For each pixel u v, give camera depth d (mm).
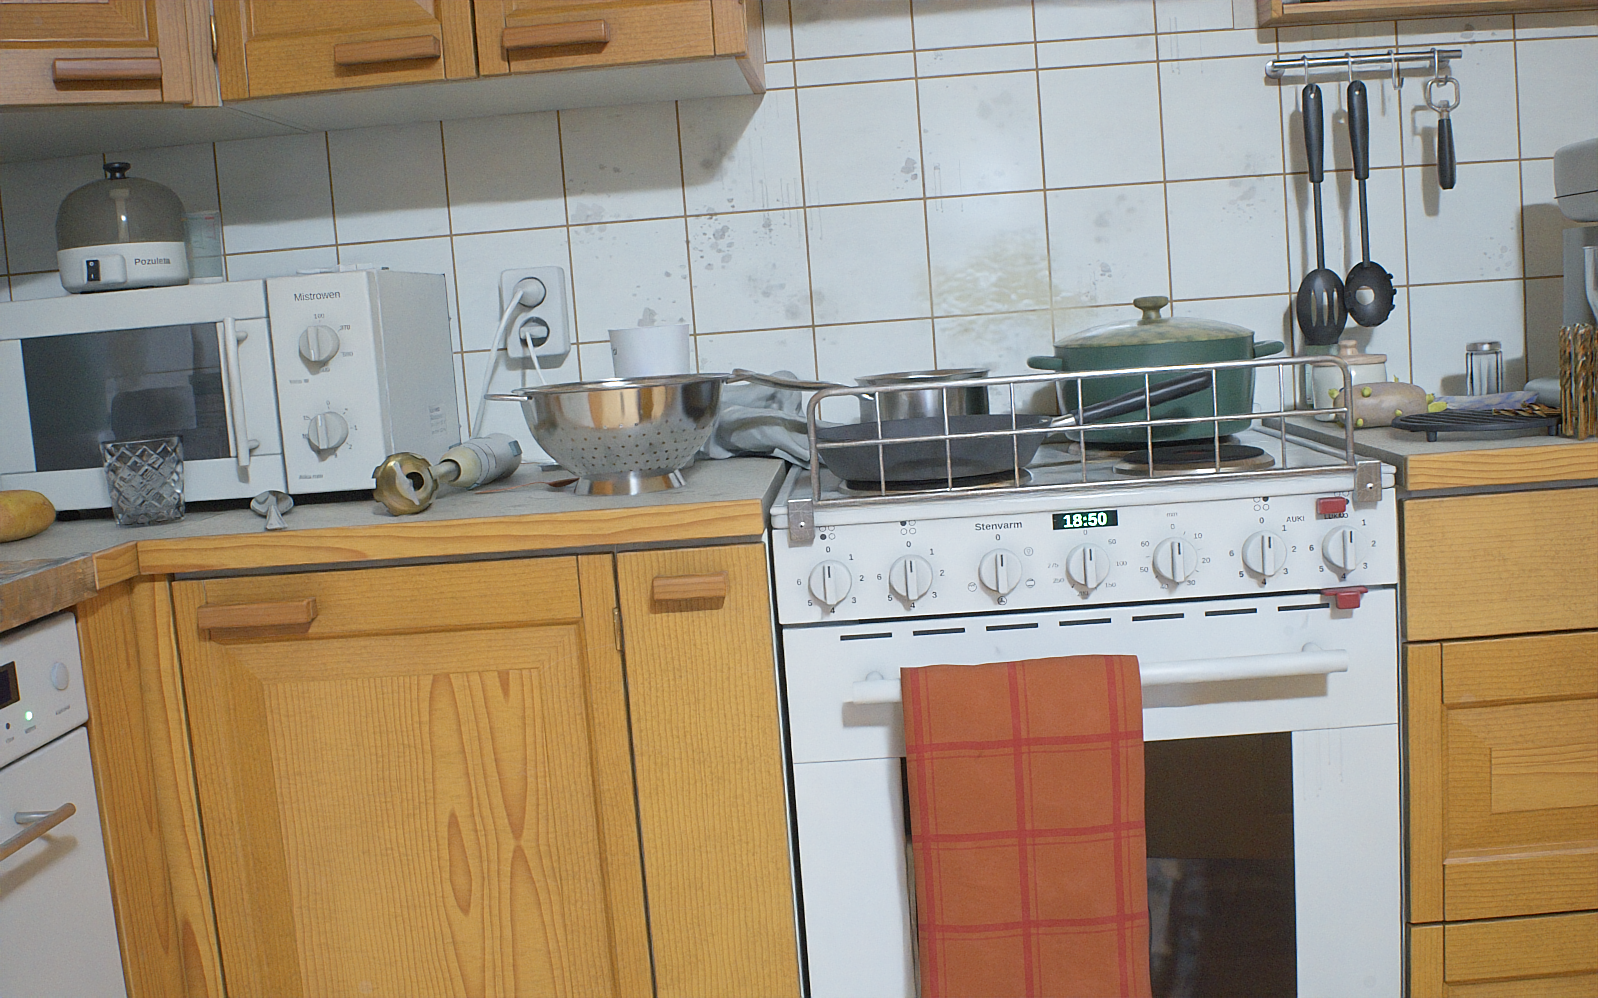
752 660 1574
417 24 1769
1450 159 1972
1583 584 1534
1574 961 1581
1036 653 1559
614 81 1873
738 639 1572
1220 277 2082
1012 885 1510
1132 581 1547
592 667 1583
